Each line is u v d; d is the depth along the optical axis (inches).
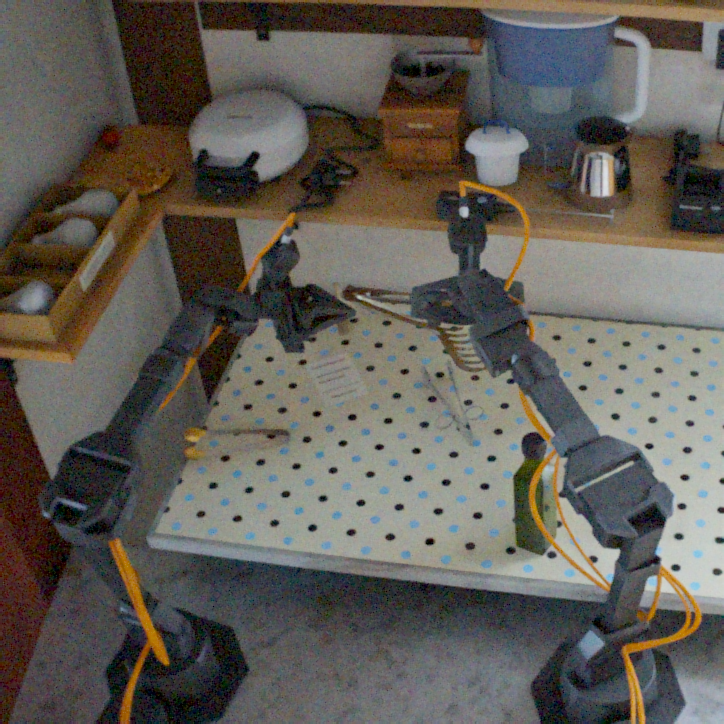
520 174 72.46
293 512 73.60
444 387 81.24
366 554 71.24
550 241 82.35
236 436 78.25
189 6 73.46
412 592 74.23
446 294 64.78
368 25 72.89
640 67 68.92
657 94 73.46
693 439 77.53
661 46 71.11
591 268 83.41
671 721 67.08
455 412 79.55
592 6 60.77
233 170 68.83
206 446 77.63
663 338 84.44
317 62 75.25
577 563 70.60
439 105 70.28
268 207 70.56
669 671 69.47
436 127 70.95
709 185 70.26
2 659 82.05
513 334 59.41
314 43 74.32
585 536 72.03
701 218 67.33
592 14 66.36
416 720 67.75
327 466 76.28
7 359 68.63
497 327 59.33
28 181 69.00
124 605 63.47
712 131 74.65
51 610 73.16
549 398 58.42
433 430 78.42
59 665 70.22
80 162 74.88
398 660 70.68
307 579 74.98
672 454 76.63
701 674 69.68
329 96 76.88
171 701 67.30
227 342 93.23
